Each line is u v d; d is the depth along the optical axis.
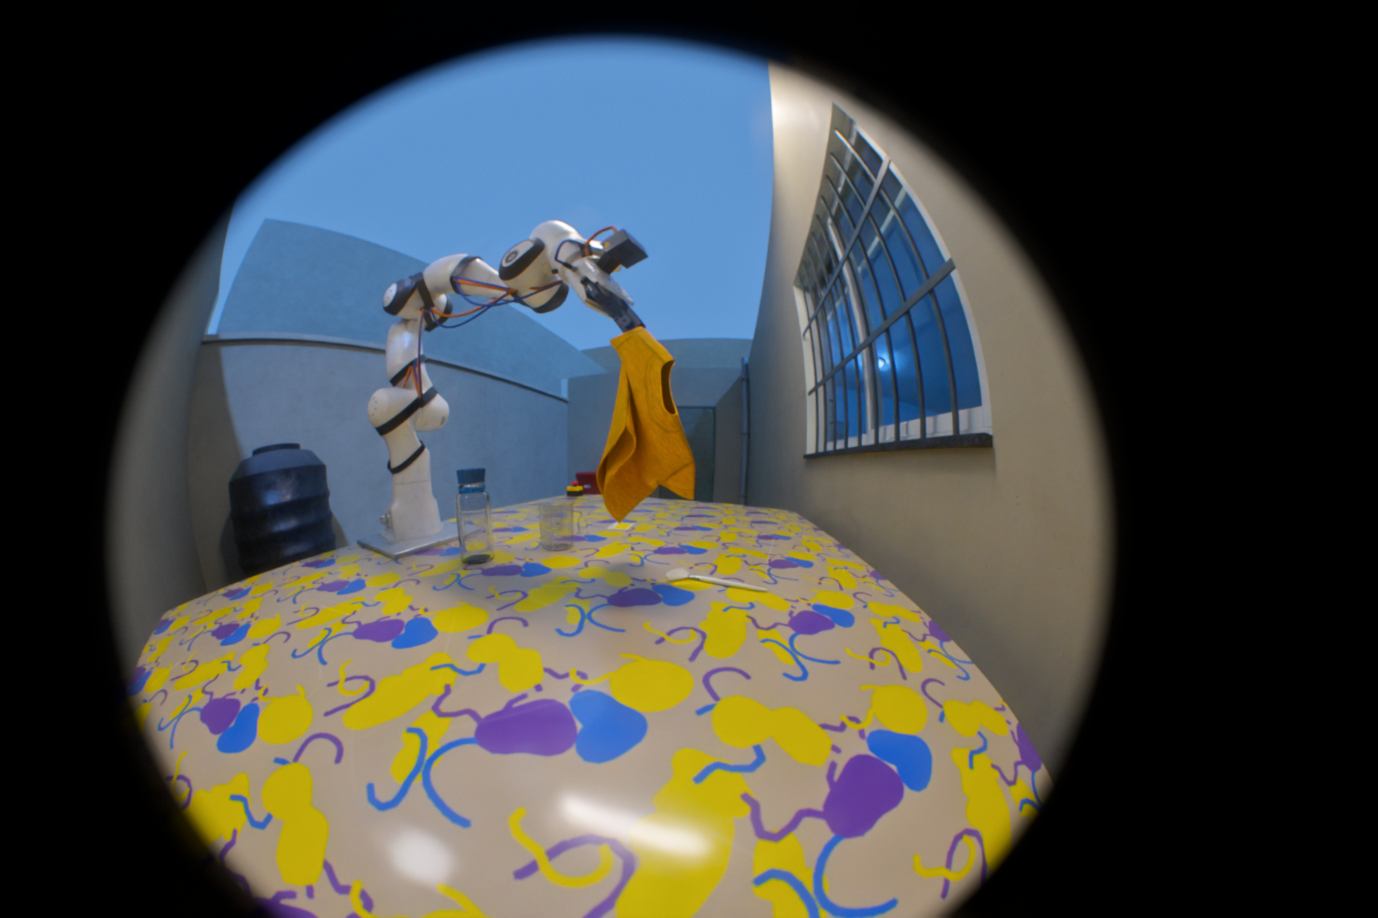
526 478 4.499
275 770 0.053
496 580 0.419
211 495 0.607
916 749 0.086
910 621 0.241
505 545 0.609
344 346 1.442
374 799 0.080
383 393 0.460
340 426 1.680
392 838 0.062
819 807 0.084
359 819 0.063
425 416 0.588
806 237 0.556
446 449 2.947
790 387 1.422
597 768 0.137
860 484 0.648
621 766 0.139
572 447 5.514
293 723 0.097
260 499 0.769
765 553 0.562
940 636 0.190
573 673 0.227
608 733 0.165
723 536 0.706
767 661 0.230
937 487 0.297
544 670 0.229
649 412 0.324
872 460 0.565
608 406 5.039
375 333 2.647
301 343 1.029
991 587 0.149
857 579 0.399
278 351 0.853
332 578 0.369
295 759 0.072
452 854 0.067
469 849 0.073
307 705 0.121
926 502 0.335
